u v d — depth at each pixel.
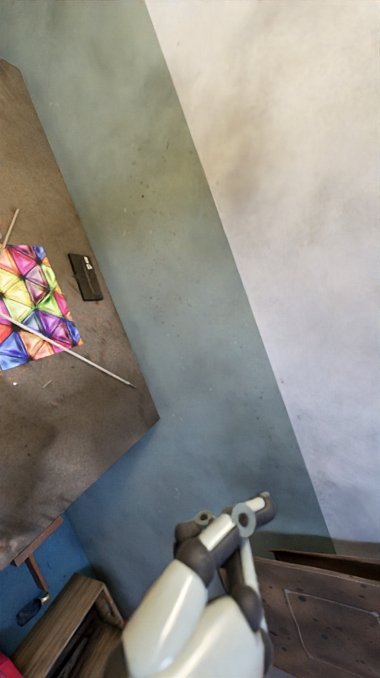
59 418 0.487
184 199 0.545
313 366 0.515
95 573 1.227
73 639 1.018
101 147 0.604
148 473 0.844
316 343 0.501
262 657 0.096
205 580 0.105
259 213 0.486
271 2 0.399
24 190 0.552
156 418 0.710
